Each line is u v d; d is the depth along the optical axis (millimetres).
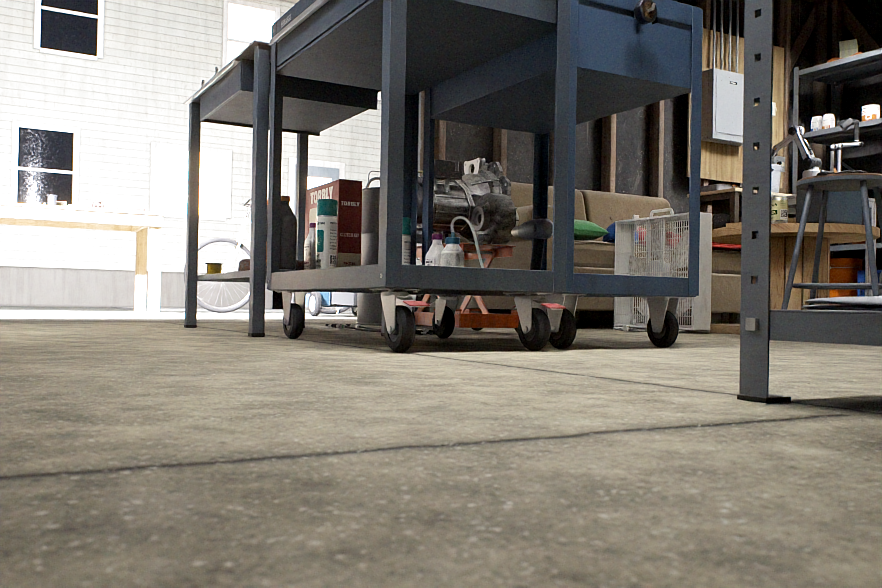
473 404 859
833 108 6150
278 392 940
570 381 1149
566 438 646
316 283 2063
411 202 2628
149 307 6698
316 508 411
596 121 5277
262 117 2451
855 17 6151
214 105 2867
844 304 996
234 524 379
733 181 5727
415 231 2601
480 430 680
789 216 5678
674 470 525
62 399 838
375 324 3977
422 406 834
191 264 3169
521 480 487
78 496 427
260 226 2447
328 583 301
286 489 452
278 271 2416
